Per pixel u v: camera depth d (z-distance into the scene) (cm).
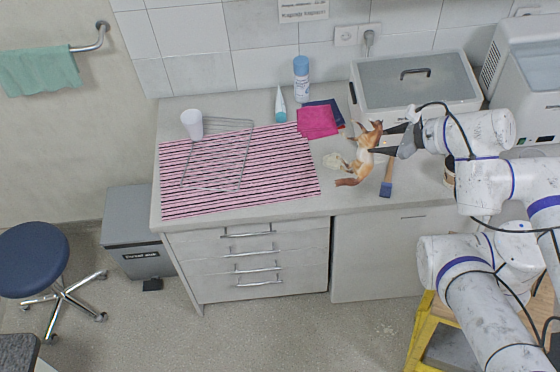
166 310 250.7
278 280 214.2
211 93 205.9
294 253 203.4
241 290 227.3
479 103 170.0
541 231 115.8
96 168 239.4
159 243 230.0
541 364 104.4
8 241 217.1
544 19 174.1
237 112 199.3
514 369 104.6
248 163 184.3
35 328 249.6
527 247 143.2
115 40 182.9
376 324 241.0
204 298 230.9
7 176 239.1
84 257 270.0
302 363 232.8
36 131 216.8
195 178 181.8
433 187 174.5
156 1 171.0
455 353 207.1
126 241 225.9
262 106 200.4
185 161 186.4
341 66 199.8
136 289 258.0
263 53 191.6
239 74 198.9
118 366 236.9
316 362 232.7
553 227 114.5
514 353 107.7
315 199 174.4
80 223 275.1
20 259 212.0
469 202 124.4
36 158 230.6
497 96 182.6
